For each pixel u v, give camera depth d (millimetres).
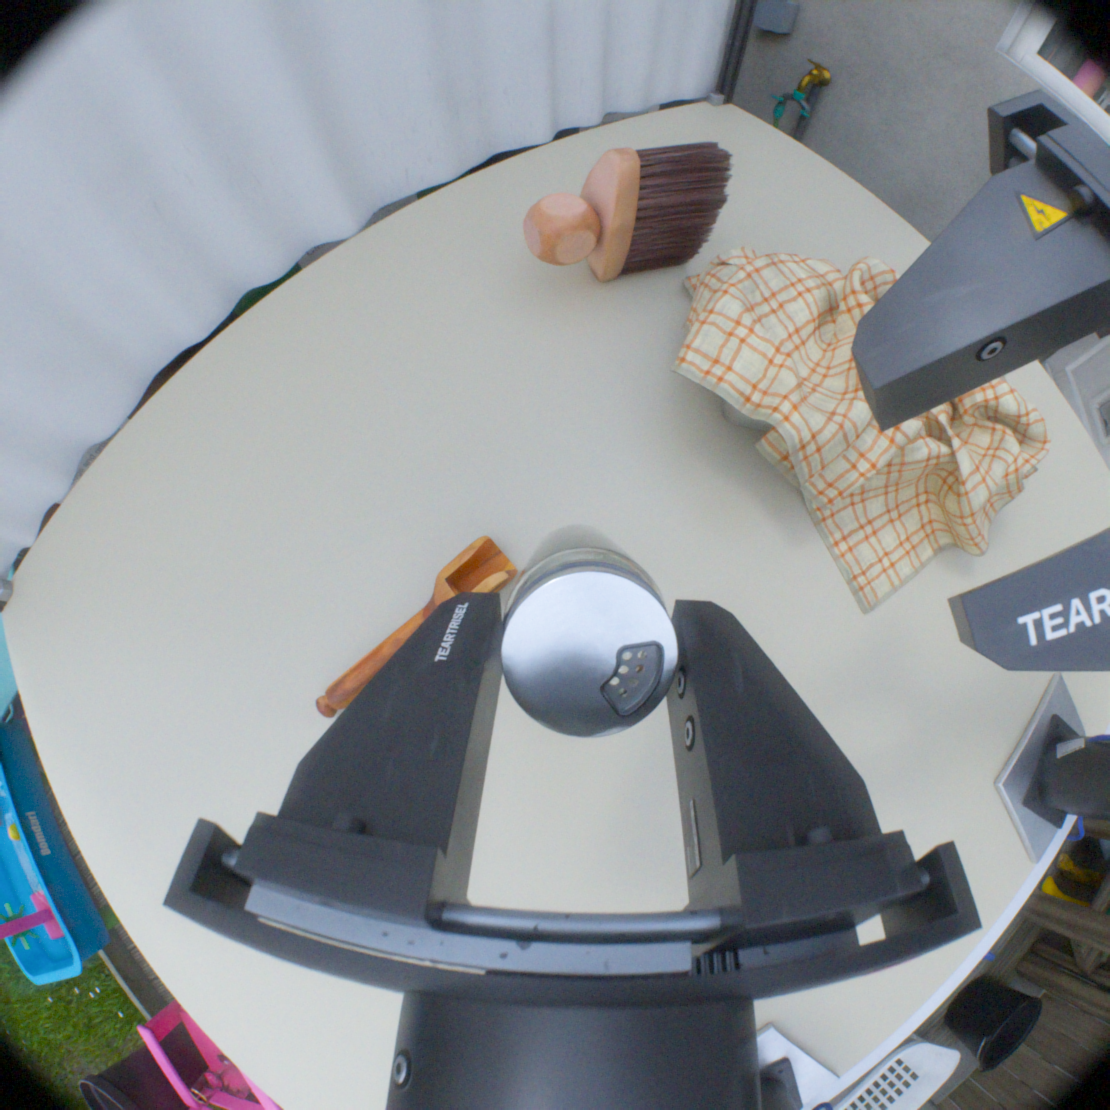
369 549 308
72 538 312
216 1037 211
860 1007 225
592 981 52
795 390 226
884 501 302
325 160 286
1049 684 278
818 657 291
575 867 264
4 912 417
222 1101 450
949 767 270
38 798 565
